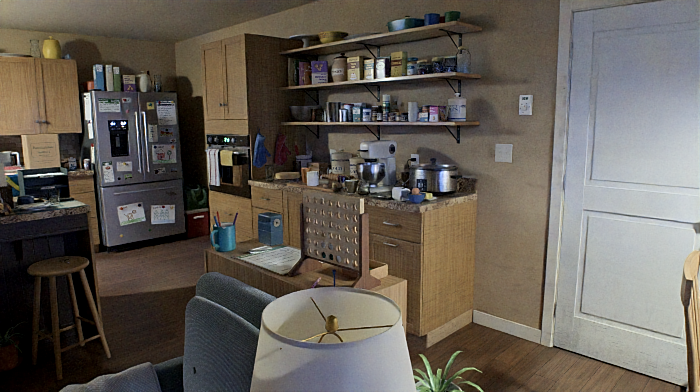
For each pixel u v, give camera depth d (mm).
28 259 2863
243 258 1685
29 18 4297
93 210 4956
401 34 3085
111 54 5469
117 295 3812
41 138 4557
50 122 4802
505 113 2919
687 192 2281
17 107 4572
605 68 2479
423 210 2713
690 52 2191
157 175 5268
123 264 4650
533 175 2839
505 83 2893
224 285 1486
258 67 3891
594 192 2598
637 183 2443
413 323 2857
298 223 3567
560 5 2582
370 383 621
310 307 822
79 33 5139
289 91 4145
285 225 3678
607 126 2510
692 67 2194
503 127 2941
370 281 1385
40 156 4566
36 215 2602
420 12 3273
